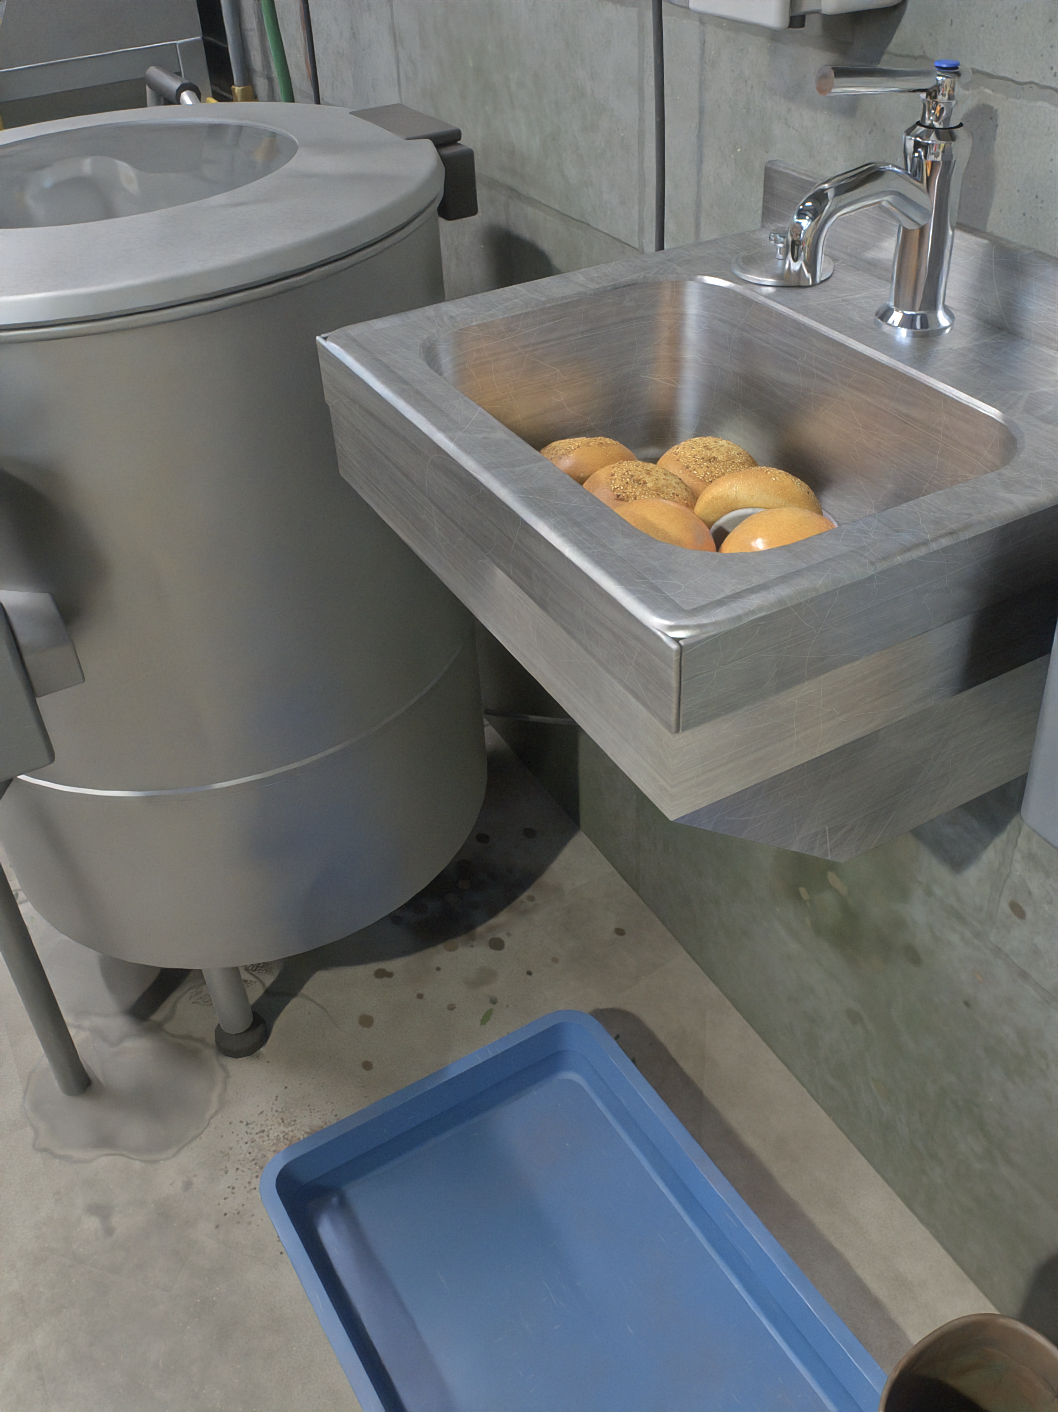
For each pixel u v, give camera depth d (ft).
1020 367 2.261
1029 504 1.863
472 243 4.466
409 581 3.750
